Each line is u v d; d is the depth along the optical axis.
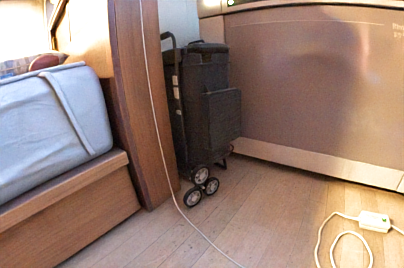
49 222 0.331
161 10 0.764
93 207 0.445
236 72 0.760
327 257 0.369
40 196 0.293
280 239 0.462
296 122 0.678
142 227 0.538
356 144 0.550
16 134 0.258
